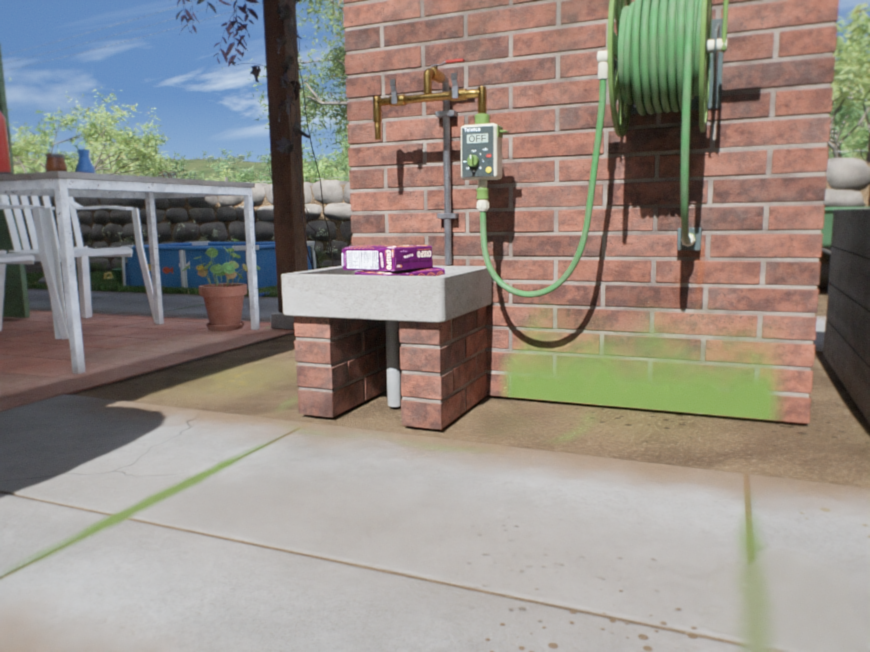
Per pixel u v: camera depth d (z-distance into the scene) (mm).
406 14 2085
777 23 1713
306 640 922
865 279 1953
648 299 1935
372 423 1934
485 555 1145
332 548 1178
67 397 2235
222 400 2210
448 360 1848
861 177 4751
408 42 2097
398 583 1062
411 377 1834
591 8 1879
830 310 2568
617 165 1913
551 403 2107
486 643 909
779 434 1776
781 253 1787
